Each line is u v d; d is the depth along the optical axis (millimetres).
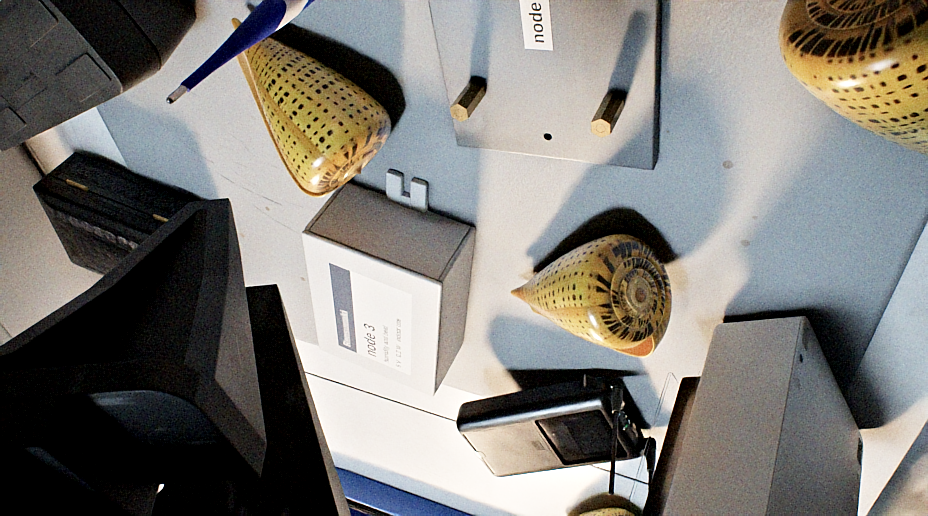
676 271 368
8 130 406
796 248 329
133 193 497
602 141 322
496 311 452
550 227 382
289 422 179
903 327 338
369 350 453
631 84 297
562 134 328
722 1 266
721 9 269
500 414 465
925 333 335
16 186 546
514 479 606
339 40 351
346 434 680
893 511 543
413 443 635
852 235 313
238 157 448
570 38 293
